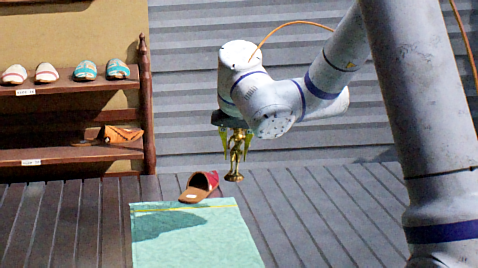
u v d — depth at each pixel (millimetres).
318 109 1772
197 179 2392
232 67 1802
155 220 2103
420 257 1202
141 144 2621
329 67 1677
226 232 1998
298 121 1779
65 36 2802
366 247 1879
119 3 2779
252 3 2963
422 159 1213
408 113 1229
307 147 3064
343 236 1946
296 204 2168
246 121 1760
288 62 2999
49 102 2841
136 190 2350
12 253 1962
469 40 2972
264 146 3062
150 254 1897
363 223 2017
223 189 2315
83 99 2837
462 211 1165
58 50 2810
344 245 1896
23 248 1988
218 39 2990
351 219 2046
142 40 2765
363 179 2332
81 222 2131
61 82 2560
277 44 2985
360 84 3014
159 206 2200
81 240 2014
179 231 2021
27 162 2535
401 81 1237
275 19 2969
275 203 2184
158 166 3094
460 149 1199
